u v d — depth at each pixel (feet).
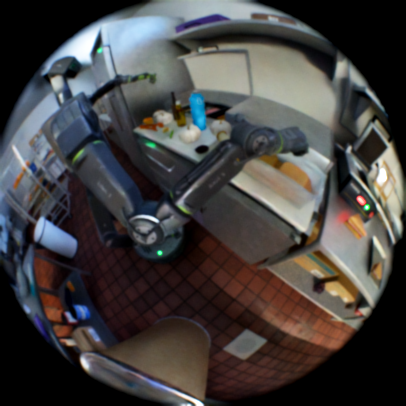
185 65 2.439
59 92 0.396
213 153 0.745
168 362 0.681
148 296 3.126
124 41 0.863
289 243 1.330
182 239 3.332
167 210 0.832
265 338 1.911
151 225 0.827
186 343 1.385
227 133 1.868
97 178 0.672
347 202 1.035
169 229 0.911
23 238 3.370
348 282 1.109
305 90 1.330
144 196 5.336
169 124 2.475
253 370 1.032
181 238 3.343
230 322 2.505
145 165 4.031
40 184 2.713
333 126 1.348
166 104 2.868
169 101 2.860
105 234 1.836
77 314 1.438
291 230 1.313
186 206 0.817
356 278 0.461
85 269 3.549
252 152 0.702
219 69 1.960
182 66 2.419
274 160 1.240
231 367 1.353
